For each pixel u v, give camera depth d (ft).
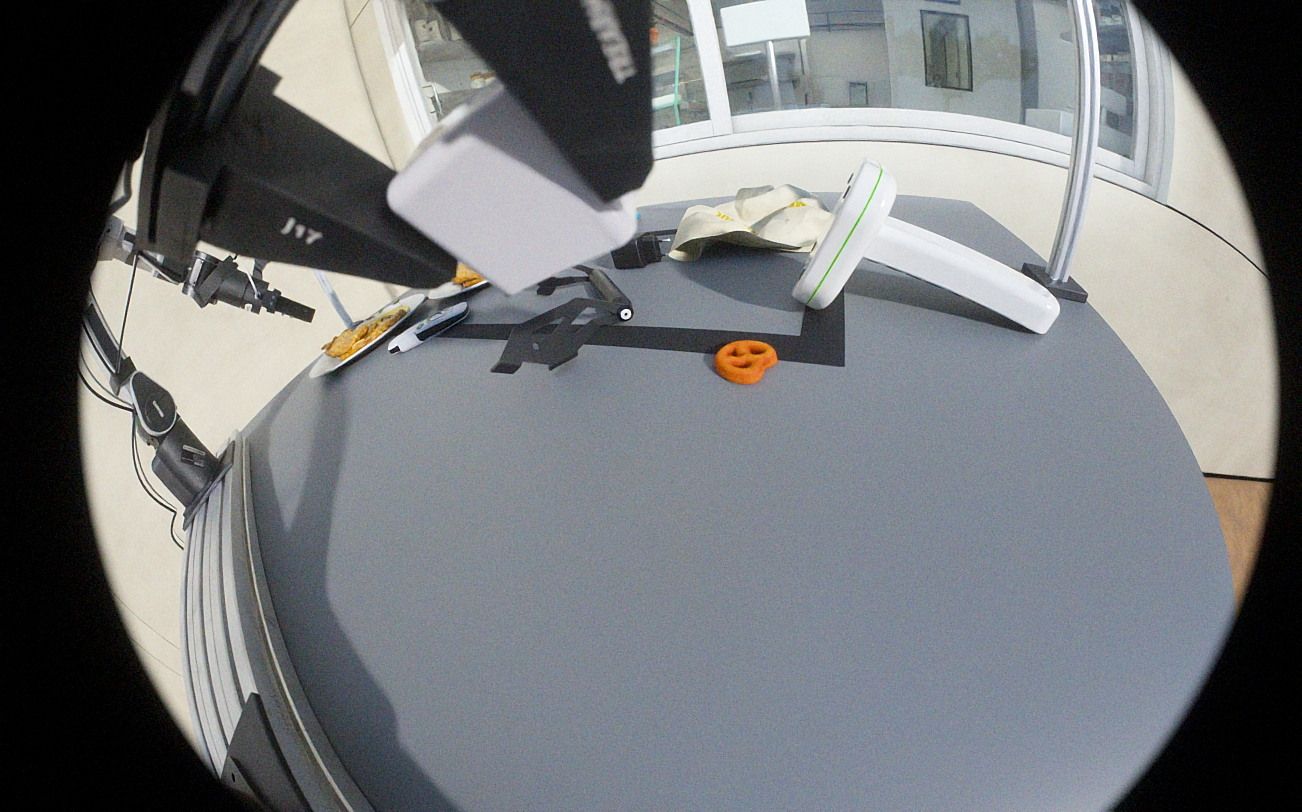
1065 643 0.206
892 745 0.216
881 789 0.182
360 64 2.293
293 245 0.167
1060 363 0.534
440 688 0.325
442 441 0.752
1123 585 0.204
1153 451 0.297
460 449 0.715
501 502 0.577
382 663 0.346
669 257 1.420
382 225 0.209
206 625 0.214
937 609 0.312
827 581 0.380
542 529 0.520
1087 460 0.362
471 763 0.247
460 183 0.205
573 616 0.403
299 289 2.728
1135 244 1.158
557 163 0.209
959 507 0.399
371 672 0.331
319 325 3.069
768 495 0.496
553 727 0.291
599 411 0.721
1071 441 0.399
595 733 0.285
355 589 0.453
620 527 0.501
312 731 0.203
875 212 0.578
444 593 0.445
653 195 2.806
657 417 0.673
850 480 0.482
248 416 2.270
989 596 0.297
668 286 1.167
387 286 3.889
